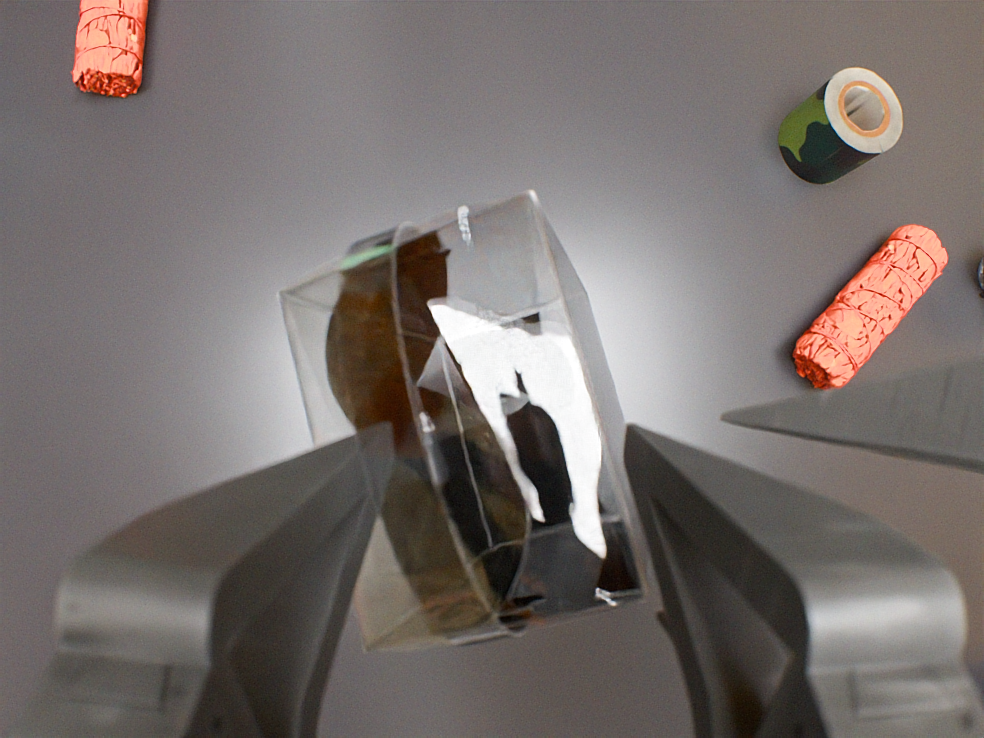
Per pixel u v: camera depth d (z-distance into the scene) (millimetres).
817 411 120
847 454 364
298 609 111
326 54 351
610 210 359
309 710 102
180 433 334
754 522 87
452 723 338
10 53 336
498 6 361
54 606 324
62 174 336
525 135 358
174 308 337
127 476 331
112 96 340
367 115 351
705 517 98
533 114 359
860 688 66
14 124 334
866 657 68
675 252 361
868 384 112
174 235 339
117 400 332
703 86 368
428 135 353
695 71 369
